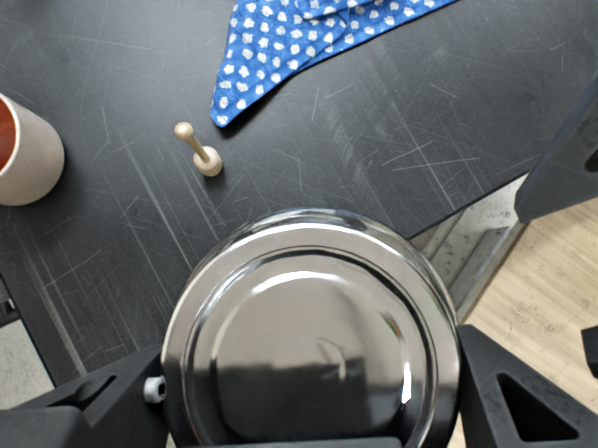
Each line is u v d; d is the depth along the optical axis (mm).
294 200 431
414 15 448
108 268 420
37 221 422
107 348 413
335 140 437
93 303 416
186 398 121
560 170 104
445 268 1026
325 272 124
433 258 1028
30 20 441
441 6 453
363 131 439
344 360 121
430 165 438
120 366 122
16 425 87
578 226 615
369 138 438
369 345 121
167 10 446
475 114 444
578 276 608
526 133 443
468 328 128
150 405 121
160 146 432
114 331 414
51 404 104
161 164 430
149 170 430
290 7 441
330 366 121
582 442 99
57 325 413
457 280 1004
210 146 433
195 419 120
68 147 430
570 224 615
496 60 450
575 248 612
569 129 105
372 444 77
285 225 126
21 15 441
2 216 422
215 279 124
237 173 432
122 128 433
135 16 444
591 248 612
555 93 448
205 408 121
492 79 448
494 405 108
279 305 123
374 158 437
